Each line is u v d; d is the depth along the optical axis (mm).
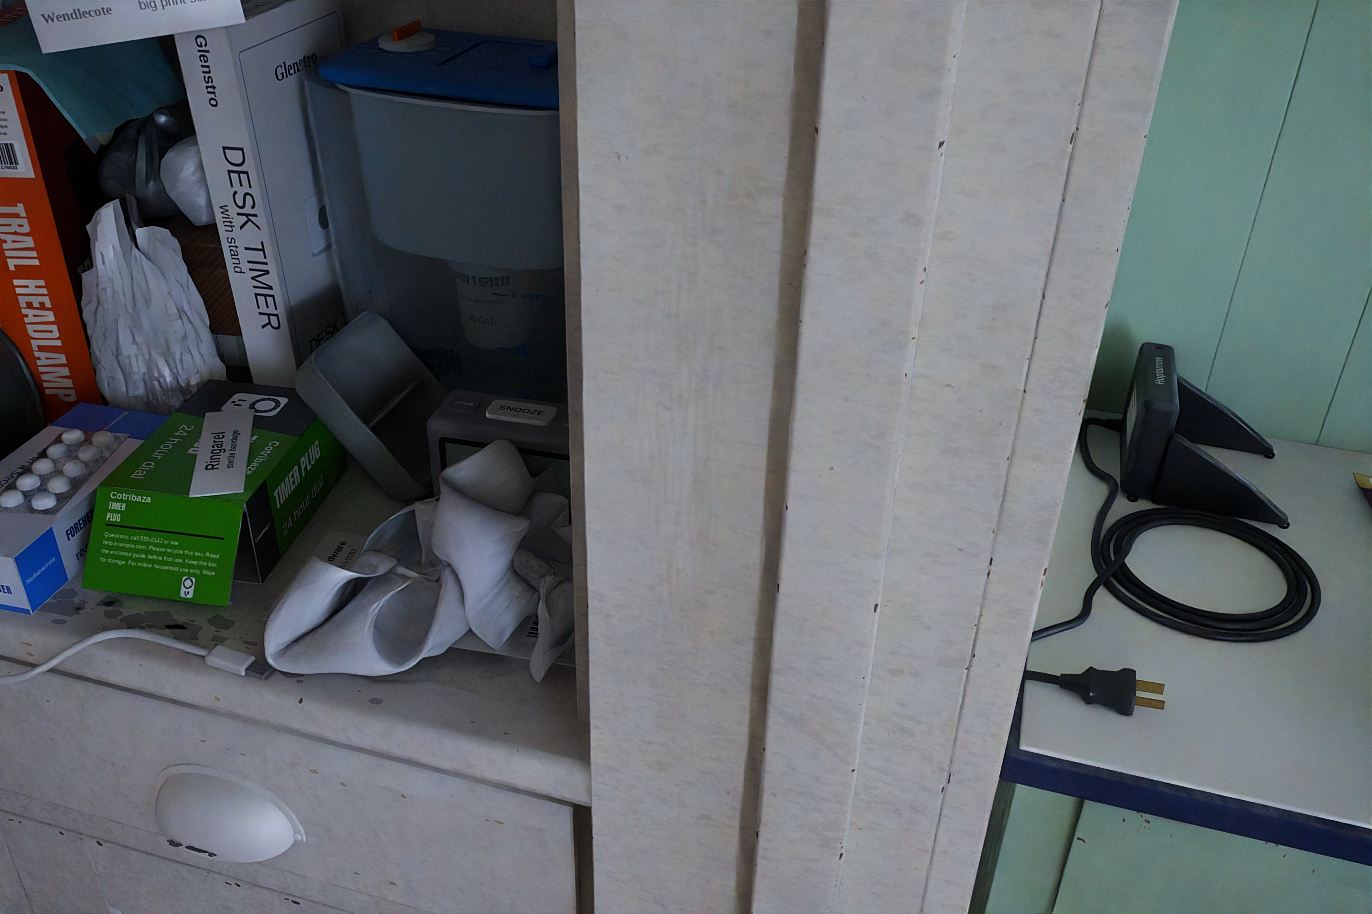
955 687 455
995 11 332
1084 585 772
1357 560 803
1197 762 644
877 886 522
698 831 538
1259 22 795
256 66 686
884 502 408
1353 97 801
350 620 578
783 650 454
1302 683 699
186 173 734
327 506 718
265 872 722
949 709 461
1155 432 825
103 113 682
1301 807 620
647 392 428
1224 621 738
